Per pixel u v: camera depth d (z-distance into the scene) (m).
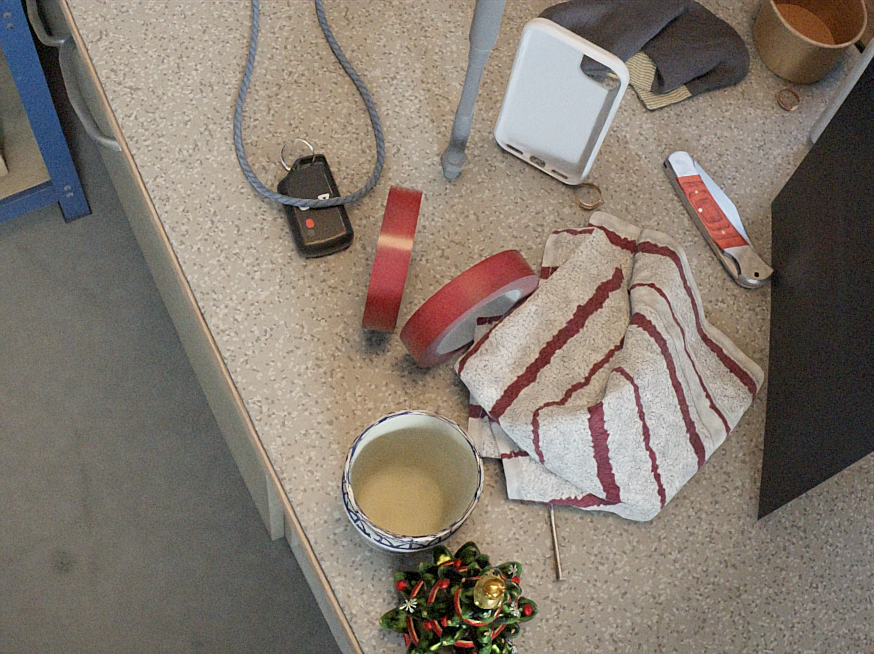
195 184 0.788
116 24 0.860
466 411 0.700
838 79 0.824
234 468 1.591
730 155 0.791
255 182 0.777
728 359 0.699
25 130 1.750
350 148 0.801
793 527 0.645
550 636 0.621
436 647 0.561
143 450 1.607
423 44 0.845
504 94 0.749
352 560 0.652
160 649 1.451
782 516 0.649
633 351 0.648
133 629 1.466
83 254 1.772
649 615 0.623
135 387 1.658
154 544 1.533
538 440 0.640
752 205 0.769
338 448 0.690
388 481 0.670
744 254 0.736
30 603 1.484
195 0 0.870
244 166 0.788
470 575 0.546
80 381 1.663
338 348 0.725
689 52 0.815
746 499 0.658
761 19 0.820
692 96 0.818
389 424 0.605
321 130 0.809
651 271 0.700
